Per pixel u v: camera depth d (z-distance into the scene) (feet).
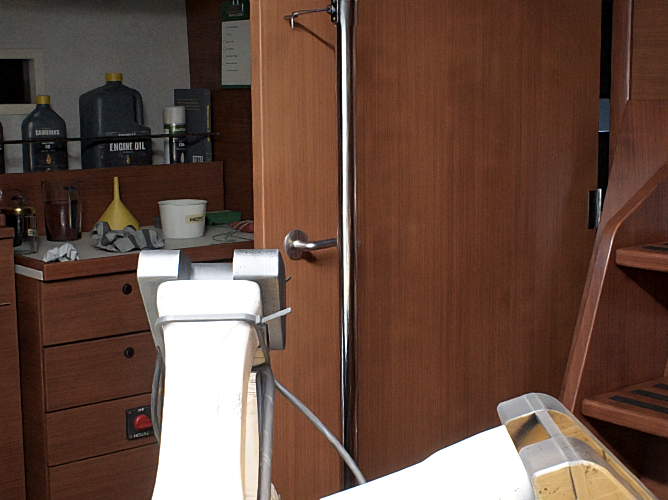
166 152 10.978
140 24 11.200
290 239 5.968
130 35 11.139
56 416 8.289
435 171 6.592
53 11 10.644
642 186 6.561
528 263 7.179
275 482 6.100
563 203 7.328
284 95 5.869
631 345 6.519
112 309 8.482
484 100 6.781
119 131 10.475
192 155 11.222
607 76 15.074
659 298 6.640
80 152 10.876
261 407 2.442
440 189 6.632
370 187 6.297
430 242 6.627
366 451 6.487
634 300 6.492
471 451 1.485
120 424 8.628
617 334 6.427
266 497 2.199
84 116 10.481
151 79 11.301
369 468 6.516
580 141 7.368
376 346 6.450
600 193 7.516
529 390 7.314
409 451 6.701
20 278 8.362
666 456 6.623
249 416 2.777
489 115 6.821
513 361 7.188
